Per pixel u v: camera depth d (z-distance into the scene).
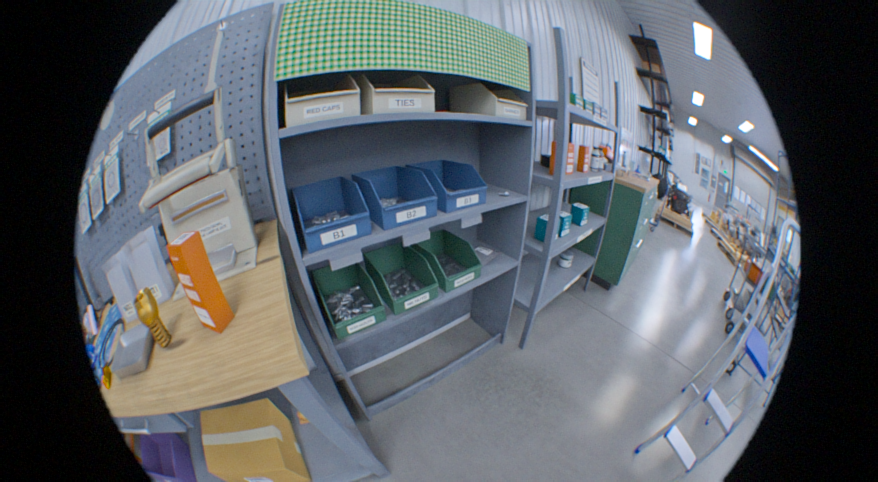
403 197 0.861
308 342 0.870
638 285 1.727
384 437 0.870
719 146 4.197
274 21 0.354
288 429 0.642
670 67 2.566
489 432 0.887
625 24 1.669
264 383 0.223
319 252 0.553
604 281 1.724
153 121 0.188
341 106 0.448
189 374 0.169
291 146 0.619
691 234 2.757
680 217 2.971
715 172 5.104
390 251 0.971
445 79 0.810
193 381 0.163
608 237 1.595
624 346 1.196
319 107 0.420
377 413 0.979
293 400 0.300
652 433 0.605
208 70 0.282
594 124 1.019
